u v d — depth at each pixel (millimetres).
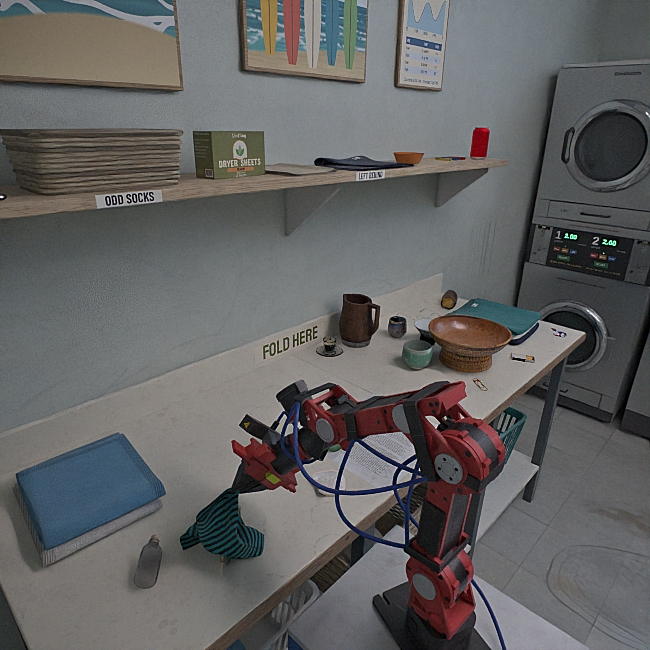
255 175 1197
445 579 685
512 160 2571
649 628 1706
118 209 1147
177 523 984
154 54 1086
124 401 1284
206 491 1072
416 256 2155
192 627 779
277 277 1583
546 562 1970
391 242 1987
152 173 956
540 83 2554
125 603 816
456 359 1609
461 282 2545
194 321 1397
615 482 2423
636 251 2515
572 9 2582
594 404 2889
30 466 1138
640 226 2471
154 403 1354
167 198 954
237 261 1447
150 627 778
